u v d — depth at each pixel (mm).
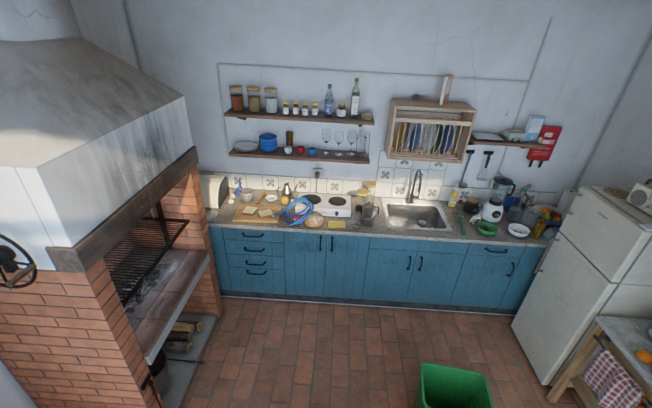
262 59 2461
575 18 2243
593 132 2643
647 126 2260
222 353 2574
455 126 2664
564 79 2447
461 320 2975
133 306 1951
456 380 2053
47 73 1221
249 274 2833
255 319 2874
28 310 1383
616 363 1751
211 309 2783
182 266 2273
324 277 2834
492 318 3013
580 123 2610
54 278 1276
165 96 1793
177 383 2289
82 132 1232
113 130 1369
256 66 2489
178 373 2352
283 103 2463
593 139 2673
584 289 2076
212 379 2388
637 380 1709
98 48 1517
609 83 2448
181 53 2463
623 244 1817
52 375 1636
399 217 2991
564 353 2230
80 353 1529
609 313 2013
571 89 2481
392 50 2393
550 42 2324
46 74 1215
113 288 1430
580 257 2126
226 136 2790
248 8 2292
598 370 1855
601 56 2357
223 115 2686
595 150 2704
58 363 1583
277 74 2512
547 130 2609
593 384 1888
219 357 2543
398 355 2632
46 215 1118
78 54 1395
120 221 1426
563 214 2227
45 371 1620
